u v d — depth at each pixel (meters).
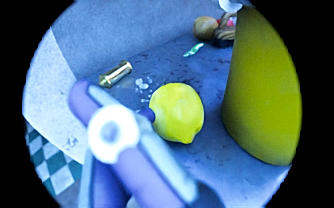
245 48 0.083
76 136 0.329
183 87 0.119
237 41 0.094
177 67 0.264
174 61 0.284
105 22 0.240
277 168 0.110
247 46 0.080
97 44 0.253
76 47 0.227
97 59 0.271
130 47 0.313
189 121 0.107
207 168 0.121
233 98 0.117
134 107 0.188
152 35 0.339
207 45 0.345
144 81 0.235
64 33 0.198
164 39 0.376
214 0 0.070
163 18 0.332
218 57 0.287
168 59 0.293
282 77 0.062
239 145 0.132
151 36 0.339
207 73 0.240
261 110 0.087
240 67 0.095
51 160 0.991
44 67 0.201
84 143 0.361
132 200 0.777
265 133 0.093
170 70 0.257
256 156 0.117
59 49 0.206
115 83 0.238
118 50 0.295
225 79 0.223
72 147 0.335
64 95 0.256
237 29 0.091
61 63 0.221
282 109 0.071
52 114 0.255
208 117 0.165
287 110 0.068
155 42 0.359
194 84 0.218
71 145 0.330
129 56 0.325
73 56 0.232
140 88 0.221
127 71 0.244
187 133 0.110
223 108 0.150
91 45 0.246
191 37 0.403
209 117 0.165
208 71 0.245
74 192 0.811
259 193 0.098
